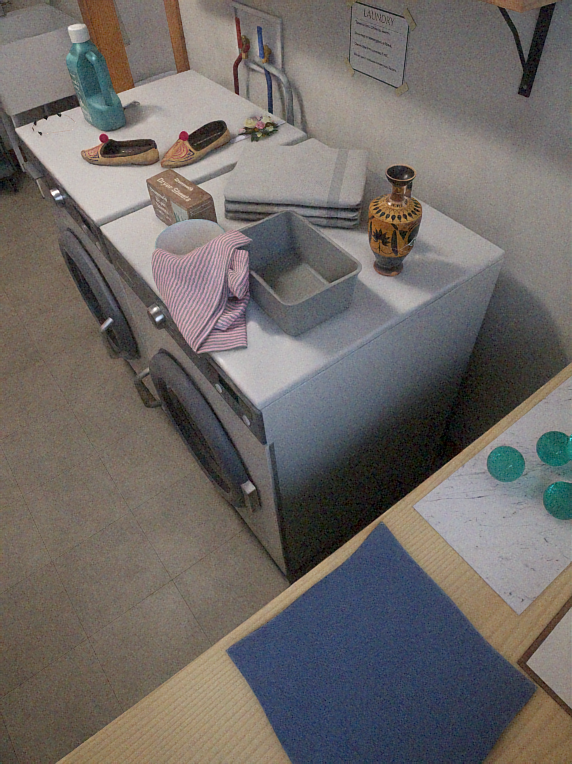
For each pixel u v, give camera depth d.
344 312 1.009
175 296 0.995
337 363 0.958
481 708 0.645
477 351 1.475
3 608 1.624
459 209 1.262
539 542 0.779
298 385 0.921
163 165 1.371
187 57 1.961
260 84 1.671
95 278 1.566
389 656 0.690
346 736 0.634
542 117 0.970
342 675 0.678
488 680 0.665
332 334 0.974
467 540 0.787
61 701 1.454
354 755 0.621
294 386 0.914
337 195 1.138
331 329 0.982
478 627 0.710
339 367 0.972
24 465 1.955
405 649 0.694
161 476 1.904
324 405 1.033
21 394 2.173
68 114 1.632
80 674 1.498
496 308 1.329
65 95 2.817
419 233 1.156
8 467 1.952
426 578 0.751
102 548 1.740
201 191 1.121
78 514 1.821
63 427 2.058
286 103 1.528
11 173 3.075
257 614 0.736
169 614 1.598
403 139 1.293
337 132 1.486
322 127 1.529
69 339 2.363
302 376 0.916
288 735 0.636
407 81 1.188
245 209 1.181
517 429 0.906
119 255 1.196
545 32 0.877
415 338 1.098
